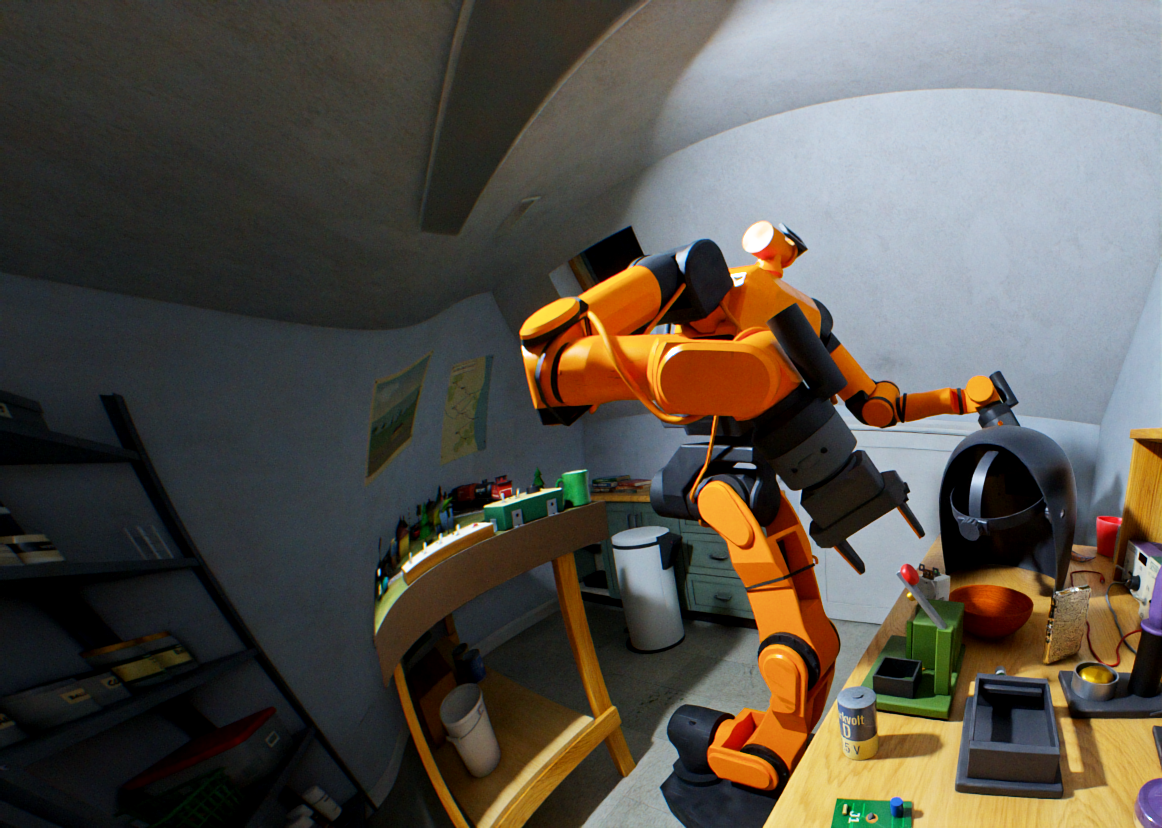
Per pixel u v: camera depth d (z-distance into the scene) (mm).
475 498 785
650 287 359
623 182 655
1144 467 839
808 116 683
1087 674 463
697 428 643
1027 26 324
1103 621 700
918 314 1478
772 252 583
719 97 427
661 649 1808
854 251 1205
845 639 2201
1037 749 324
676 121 449
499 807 482
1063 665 550
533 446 1594
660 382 276
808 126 721
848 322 1515
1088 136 772
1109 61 444
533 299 963
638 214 845
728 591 2026
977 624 558
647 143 488
